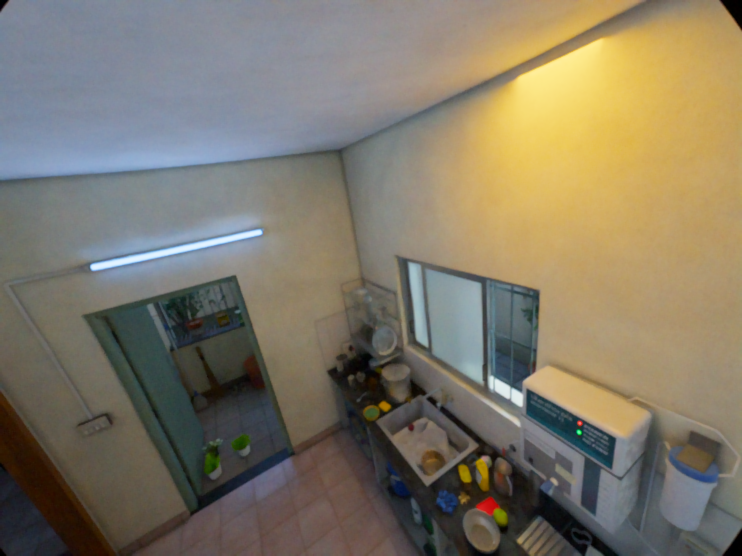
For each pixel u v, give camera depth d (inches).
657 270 36.65
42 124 36.39
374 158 84.42
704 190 31.68
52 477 79.63
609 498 42.80
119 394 85.41
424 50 32.04
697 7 28.62
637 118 34.35
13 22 18.44
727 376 34.49
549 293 49.50
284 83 34.31
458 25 28.06
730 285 32.14
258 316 100.43
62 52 22.64
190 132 48.44
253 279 96.83
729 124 29.15
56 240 71.98
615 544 53.45
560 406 44.87
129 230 78.03
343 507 98.10
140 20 20.27
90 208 73.52
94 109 33.85
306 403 118.13
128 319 96.48
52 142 43.86
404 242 83.73
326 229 105.75
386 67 34.80
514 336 151.21
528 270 51.66
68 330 76.77
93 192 73.16
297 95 39.10
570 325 48.00
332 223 106.38
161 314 160.11
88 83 27.81
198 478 113.68
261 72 30.46
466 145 55.33
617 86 35.05
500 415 69.04
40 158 51.89
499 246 55.54
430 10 24.66
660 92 32.37
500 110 47.66
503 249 54.95
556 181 43.39
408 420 95.15
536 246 49.04
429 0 23.28
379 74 36.64
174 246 83.73
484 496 65.07
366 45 28.52
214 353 164.35
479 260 60.97
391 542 86.94
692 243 33.52
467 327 73.60
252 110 42.22
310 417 120.64
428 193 68.66
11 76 24.81
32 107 31.33
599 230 40.51
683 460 37.43
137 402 89.48
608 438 39.99
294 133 62.51
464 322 74.05
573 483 47.29
